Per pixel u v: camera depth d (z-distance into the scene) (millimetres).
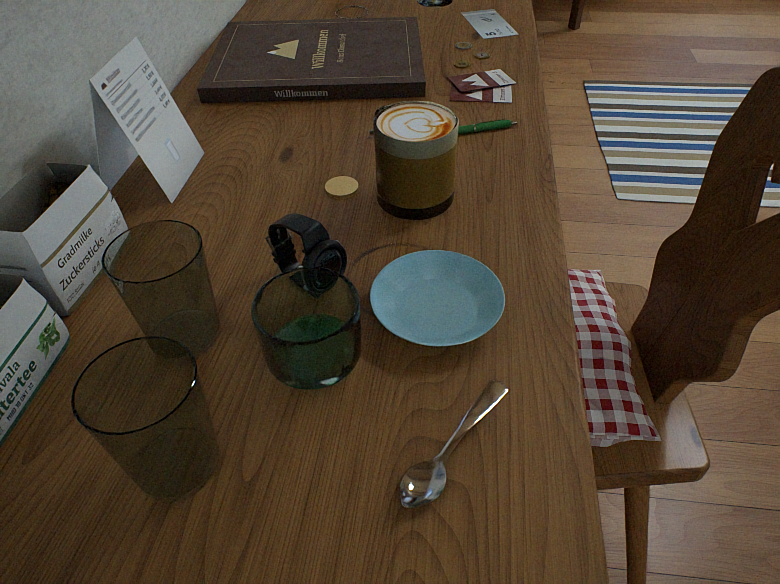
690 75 2531
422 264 560
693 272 771
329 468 426
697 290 757
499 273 569
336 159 718
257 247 603
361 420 454
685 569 1096
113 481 422
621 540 1136
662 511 1175
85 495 415
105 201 569
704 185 773
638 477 753
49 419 461
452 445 428
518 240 603
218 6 1009
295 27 961
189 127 711
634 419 754
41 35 596
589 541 386
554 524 394
